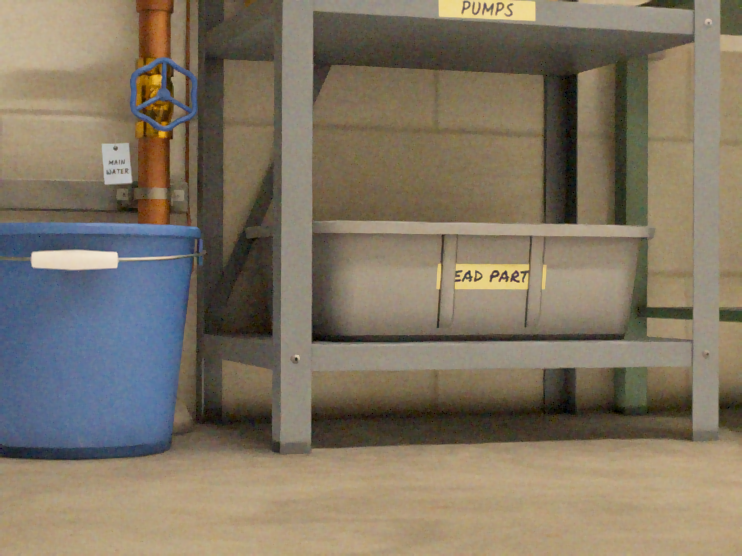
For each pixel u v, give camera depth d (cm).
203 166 212.8
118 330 170.2
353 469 162.8
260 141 219.4
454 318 189.7
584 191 235.3
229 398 217.9
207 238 216.3
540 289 192.5
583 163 235.3
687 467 165.9
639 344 190.9
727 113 243.2
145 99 201.1
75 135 211.2
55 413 169.5
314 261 187.8
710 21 193.7
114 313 169.8
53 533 121.2
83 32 211.5
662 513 133.1
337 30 191.4
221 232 216.9
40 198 205.7
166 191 202.2
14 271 168.6
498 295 191.1
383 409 225.1
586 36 195.1
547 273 192.8
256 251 219.2
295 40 176.9
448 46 204.1
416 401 226.7
